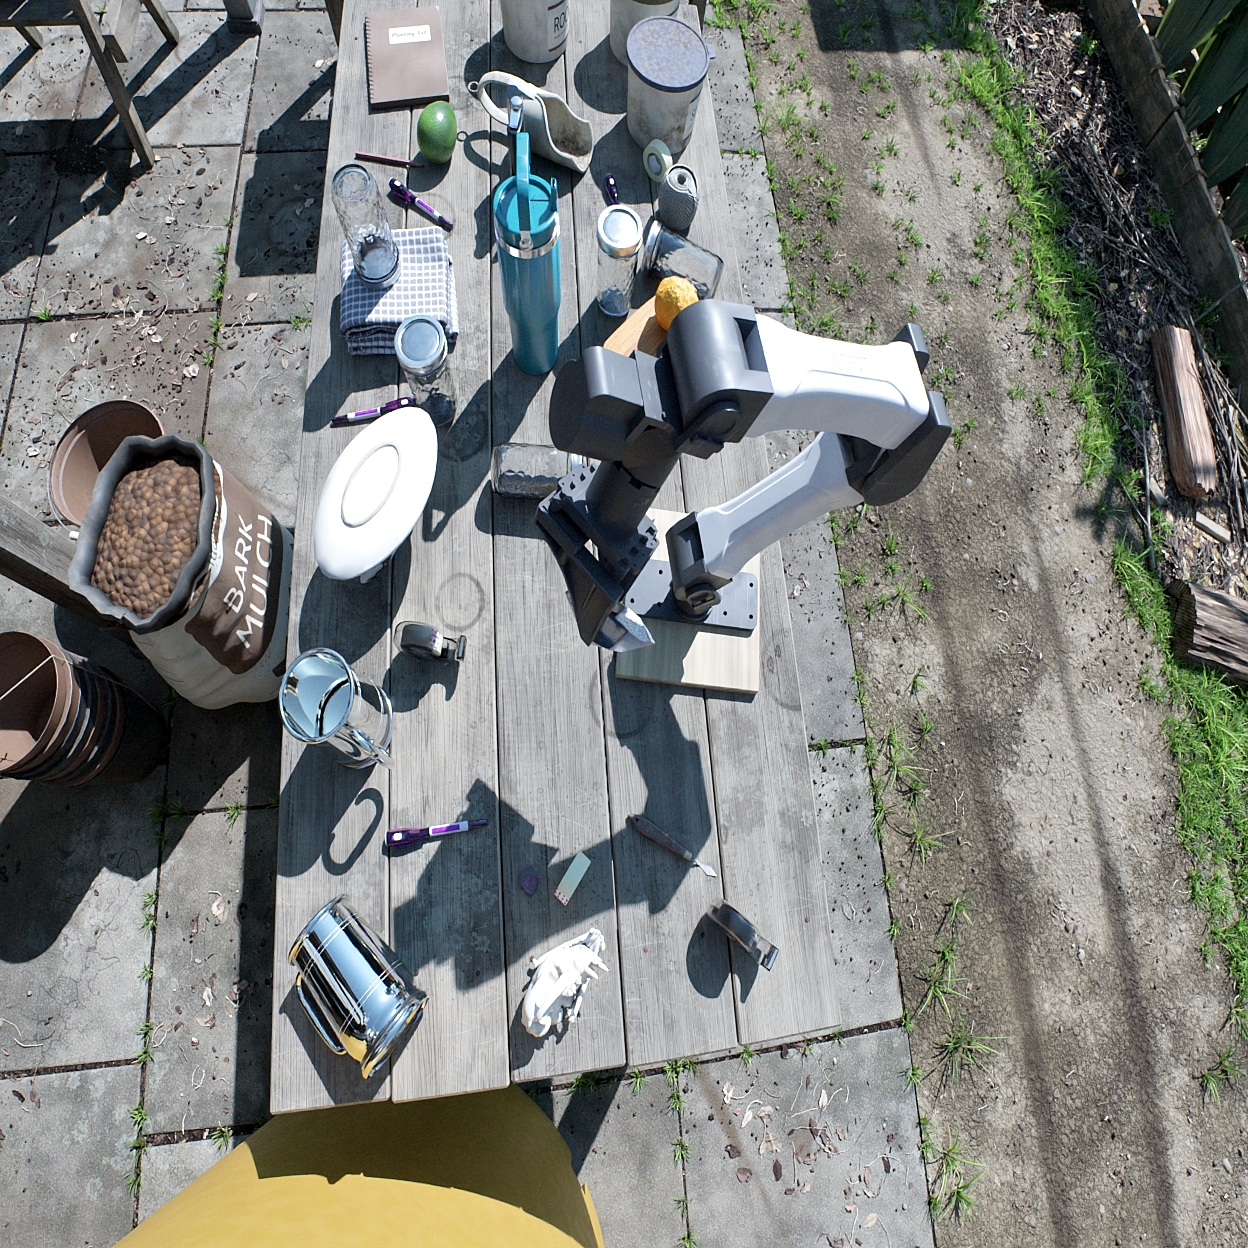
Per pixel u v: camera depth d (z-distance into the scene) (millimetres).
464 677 843
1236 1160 1551
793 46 2402
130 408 1451
